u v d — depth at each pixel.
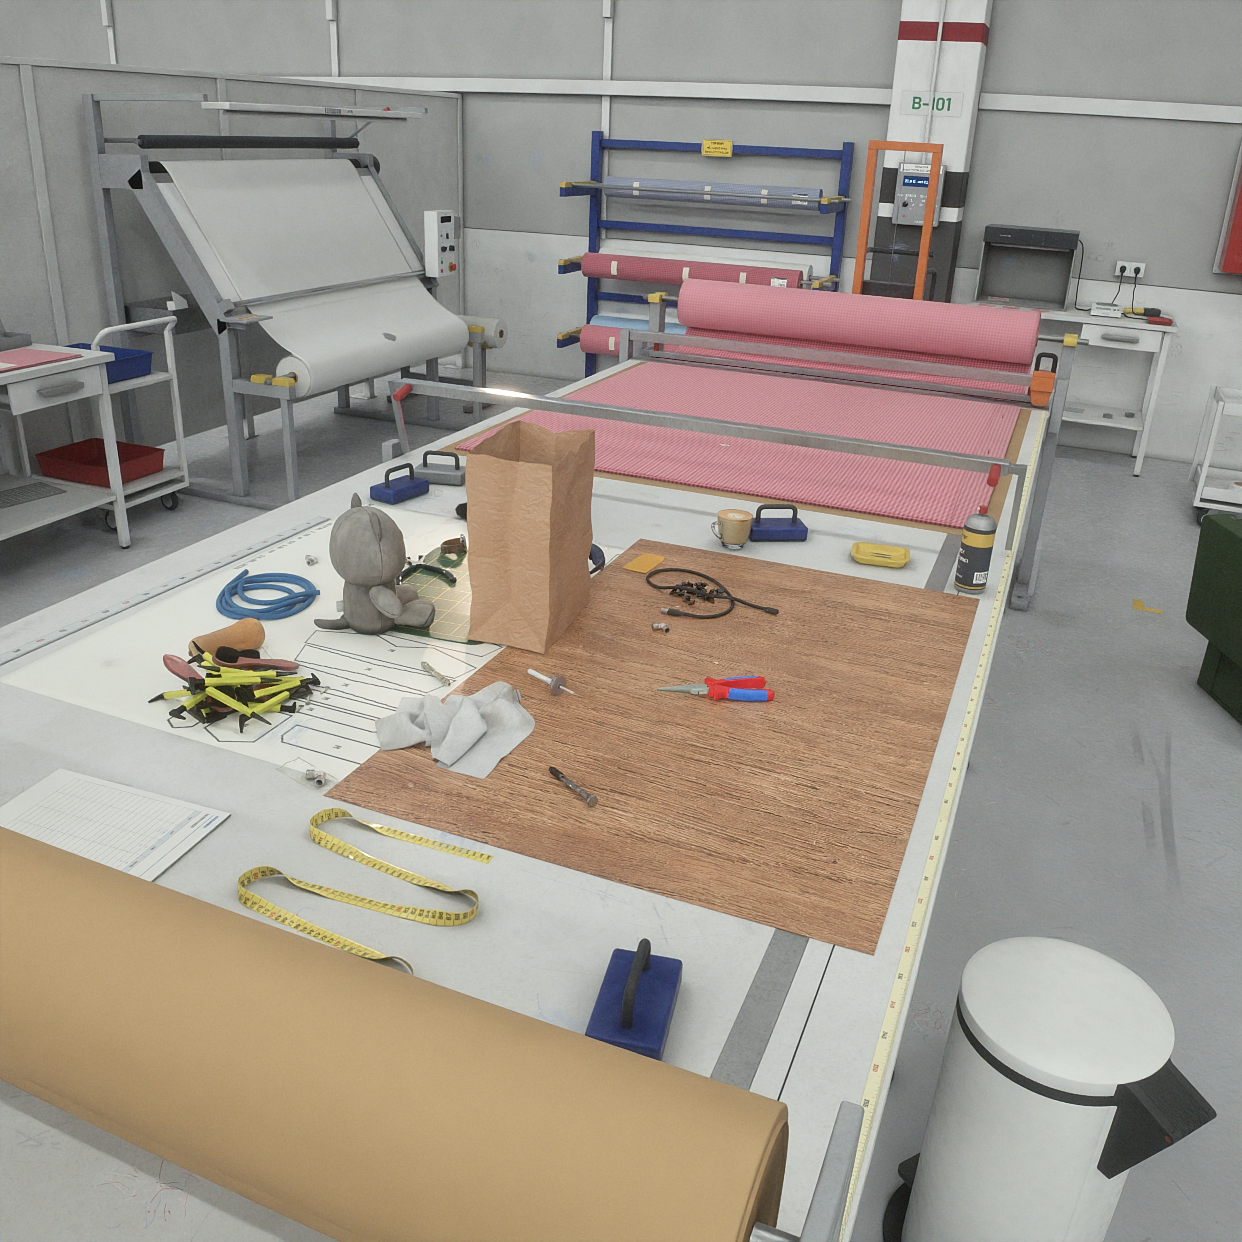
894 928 1.318
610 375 4.296
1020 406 4.088
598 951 1.262
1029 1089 1.484
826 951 1.276
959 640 2.103
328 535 2.501
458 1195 0.645
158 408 5.773
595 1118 0.653
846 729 1.765
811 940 1.293
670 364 4.515
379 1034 0.707
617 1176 0.628
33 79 4.685
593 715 1.774
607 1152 0.637
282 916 1.290
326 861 1.394
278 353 6.581
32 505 4.471
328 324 5.521
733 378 4.305
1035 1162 1.521
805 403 3.943
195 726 1.690
